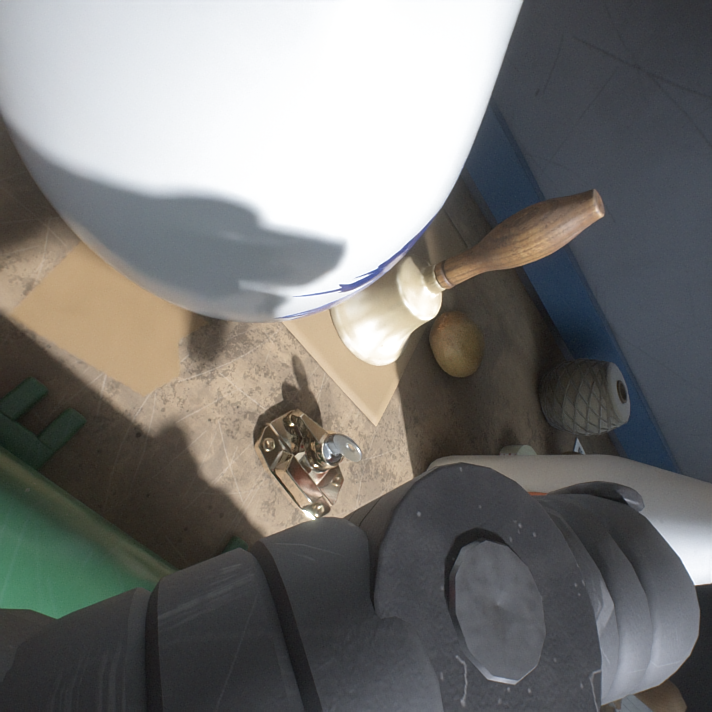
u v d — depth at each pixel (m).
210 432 0.186
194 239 0.093
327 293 0.125
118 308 0.171
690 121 0.305
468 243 0.396
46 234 0.159
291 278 0.109
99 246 0.109
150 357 0.176
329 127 0.077
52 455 0.140
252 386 0.206
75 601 0.097
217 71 0.068
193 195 0.083
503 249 0.182
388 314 0.236
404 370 0.287
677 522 0.160
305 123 0.075
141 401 0.170
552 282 0.415
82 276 0.165
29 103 0.080
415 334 0.306
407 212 0.106
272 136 0.075
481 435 0.336
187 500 0.173
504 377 0.384
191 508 0.173
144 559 0.120
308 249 0.099
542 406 0.414
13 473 0.103
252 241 0.093
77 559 0.102
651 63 0.296
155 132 0.074
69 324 0.158
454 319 0.284
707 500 0.160
